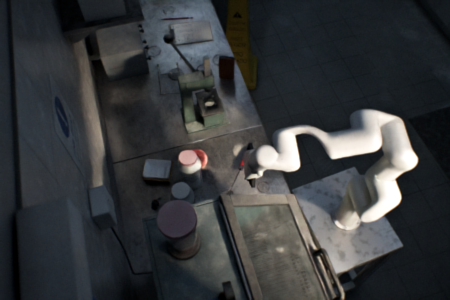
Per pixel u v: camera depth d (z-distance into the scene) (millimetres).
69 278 603
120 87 2120
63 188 982
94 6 1516
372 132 1304
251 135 1972
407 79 3278
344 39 3498
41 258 618
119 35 2063
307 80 3274
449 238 2624
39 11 1228
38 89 988
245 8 2693
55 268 610
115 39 2049
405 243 2608
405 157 1322
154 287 1618
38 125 910
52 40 1309
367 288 2470
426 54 3411
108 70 2068
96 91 2006
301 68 3337
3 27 873
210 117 1926
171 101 2074
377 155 2929
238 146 1941
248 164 1469
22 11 1028
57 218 649
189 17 2366
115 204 1708
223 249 1246
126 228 1740
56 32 1414
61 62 1364
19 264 614
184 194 1582
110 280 1244
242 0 2645
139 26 2290
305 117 3095
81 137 1373
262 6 3703
